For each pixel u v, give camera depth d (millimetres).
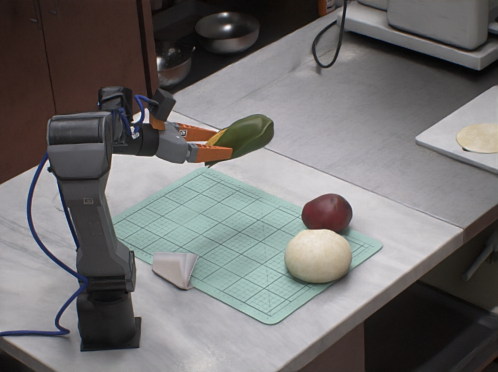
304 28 2986
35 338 2035
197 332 2023
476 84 2690
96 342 2006
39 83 3750
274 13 4913
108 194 2400
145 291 2126
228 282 2129
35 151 3830
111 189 2415
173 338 2013
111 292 1958
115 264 1906
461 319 2631
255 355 1964
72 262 2213
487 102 2594
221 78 2789
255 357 1960
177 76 4331
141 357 1977
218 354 1972
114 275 1930
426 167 2413
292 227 2260
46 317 2081
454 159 2432
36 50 3698
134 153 2115
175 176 2442
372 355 2550
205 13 4904
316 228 2204
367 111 2618
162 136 2114
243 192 2371
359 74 2764
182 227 2282
